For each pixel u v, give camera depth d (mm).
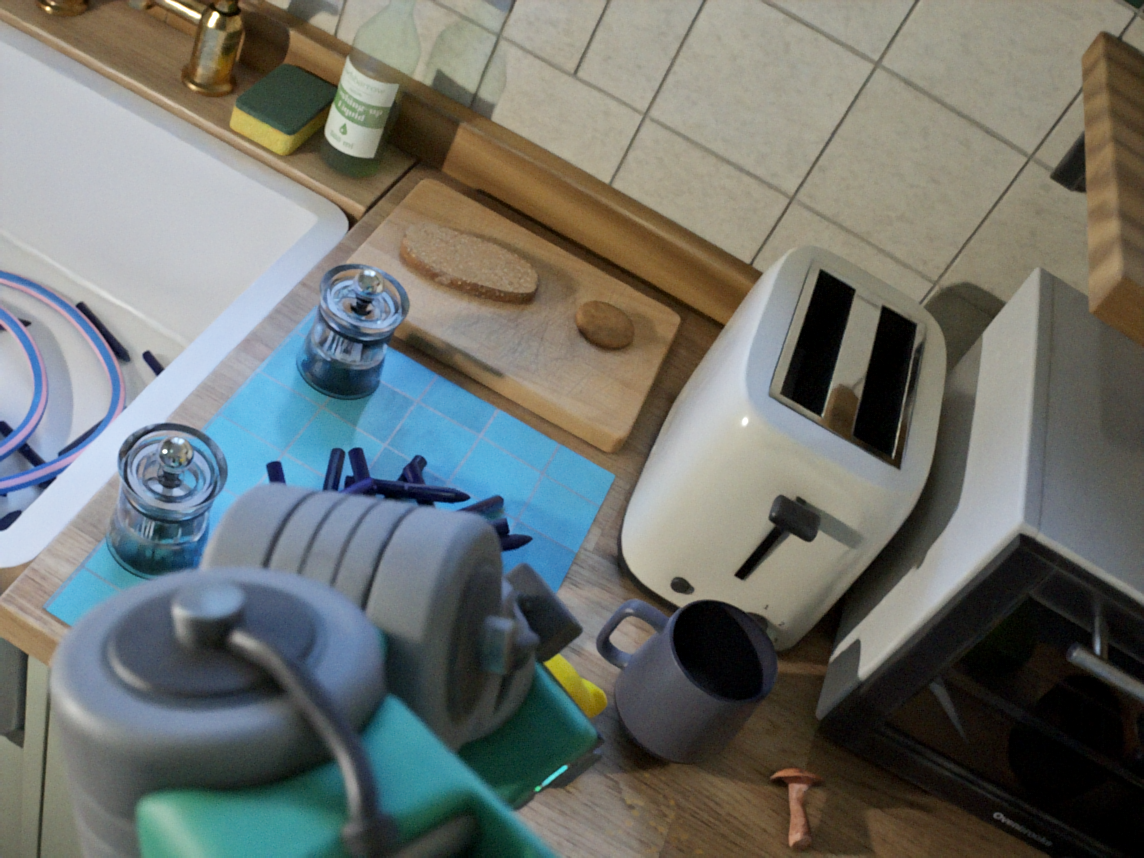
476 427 949
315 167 1094
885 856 816
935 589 763
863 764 865
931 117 983
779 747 849
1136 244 626
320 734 237
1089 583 683
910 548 858
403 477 875
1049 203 988
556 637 464
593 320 1039
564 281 1076
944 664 760
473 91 1128
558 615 462
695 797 796
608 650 808
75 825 986
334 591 284
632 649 862
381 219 1077
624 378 1018
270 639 247
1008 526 701
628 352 1042
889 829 833
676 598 878
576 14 1044
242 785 233
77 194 1155
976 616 726
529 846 231
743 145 1063
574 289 1073
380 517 329
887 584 863
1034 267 1028
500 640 329
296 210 1070
